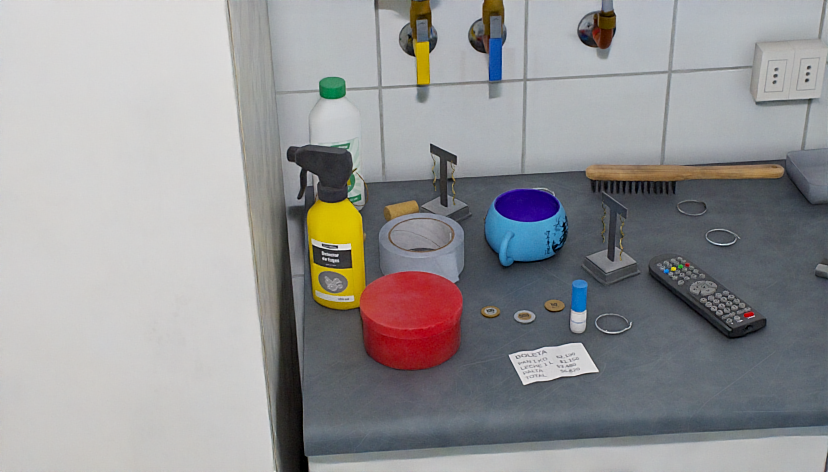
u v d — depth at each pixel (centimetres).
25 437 137.9
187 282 129.5
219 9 115.2
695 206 183.3
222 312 131.6
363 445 145.6
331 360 155.1
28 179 122.5
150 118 120.1
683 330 158.5
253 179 133.2
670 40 183.1
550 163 191.8
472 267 171.4
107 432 138.4
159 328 132.1
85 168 122.3
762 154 193.5
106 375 134.6
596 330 158.9
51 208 124.2
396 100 184.9
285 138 186.9
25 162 121.6
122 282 129.0
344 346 157.4
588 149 191.1
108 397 136.0
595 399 147.8
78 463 140.2
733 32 183.2
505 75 184.1
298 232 195.0
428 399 148.4
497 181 190.8
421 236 174.9
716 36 183.3
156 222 125.8
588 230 178.6
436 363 153.3
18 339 131.6
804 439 153.2
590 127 189.2
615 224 165.8
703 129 190.7
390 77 183.1
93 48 116.3
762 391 148.4
